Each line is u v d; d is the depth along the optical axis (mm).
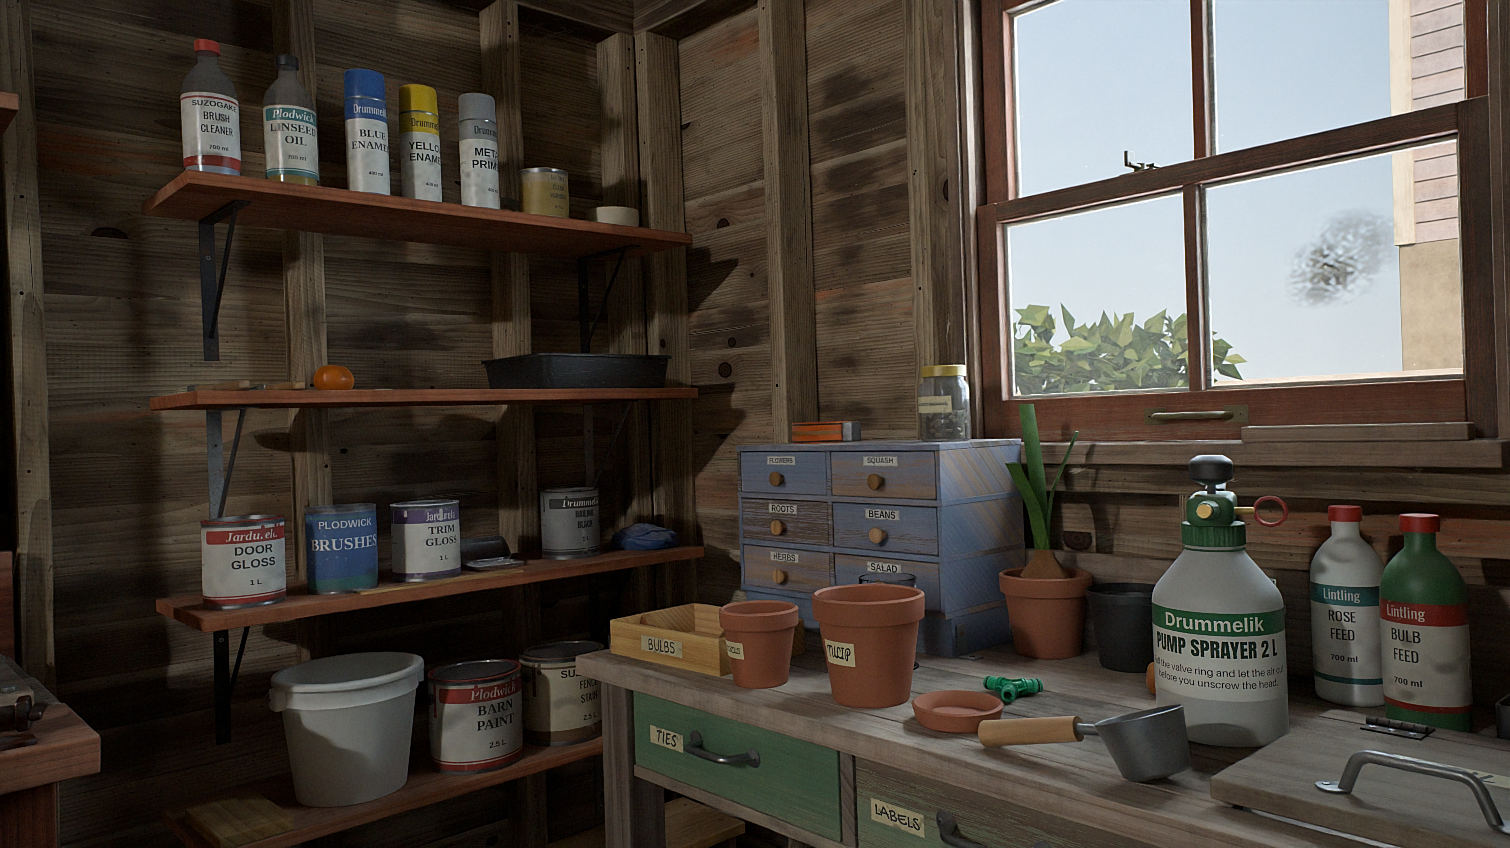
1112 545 1581
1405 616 1046
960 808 1060
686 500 2316
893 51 1875
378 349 1989
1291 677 1276
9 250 1534
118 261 1707
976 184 1691
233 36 1836
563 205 1916
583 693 1891
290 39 1810
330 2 1950
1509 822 765
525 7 2130
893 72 1880
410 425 2031
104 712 1681
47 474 1558
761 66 2002
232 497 1810
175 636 1749
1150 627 1308
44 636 1551
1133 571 1432
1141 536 1545
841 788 1184
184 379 1767
